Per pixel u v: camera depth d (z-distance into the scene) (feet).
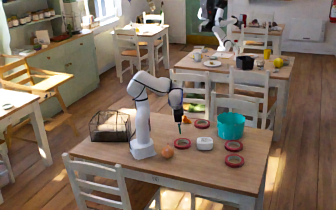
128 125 7.441
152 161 6.692
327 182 9.692
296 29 20.416
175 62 20.115
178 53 21.786
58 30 14.644
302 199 9.088
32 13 12.987
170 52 22.043
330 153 11.003
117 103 15.087
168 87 6.322
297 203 8.957
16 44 13.068
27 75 12.452
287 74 10.826
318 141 11.692
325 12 19.641
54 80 10.904
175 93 6.241
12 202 9.362
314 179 9.836
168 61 18.883
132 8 20.993
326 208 8.754
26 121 12.175
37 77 12.829
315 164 10.493
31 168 10.798
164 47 18.474
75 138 12.417
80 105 15.026
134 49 16.265
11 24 12.034
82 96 15.844
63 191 9.720
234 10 21.588
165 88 6.220
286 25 20.770
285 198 9.145
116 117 7.236
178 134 7.615
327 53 20.487
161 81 6.246
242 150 6.942
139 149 6.675
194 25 23.072
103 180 7.737
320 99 14.829
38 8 13.845
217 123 7.393
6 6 12.398
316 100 14.686
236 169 6.365
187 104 11.280
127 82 17.395
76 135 12.487
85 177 7.331
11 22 12.034
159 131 7.767
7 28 11.829
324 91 15.531
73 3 14.637
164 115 8.492
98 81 16.610
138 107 6.865
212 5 15.504
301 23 20.165
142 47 18.469
